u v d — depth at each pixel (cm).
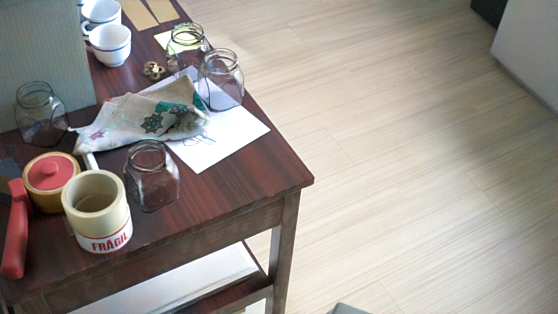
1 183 98.0
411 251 178.5
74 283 96.5
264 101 216.7
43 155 99.4
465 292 170.3
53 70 105.6
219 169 107.0
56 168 96.0
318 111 215.1
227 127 113.8
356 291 168.4
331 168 197.9
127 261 99.7
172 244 103.0
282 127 208.7
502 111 222.3
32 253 93.0
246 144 111.4
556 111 221.2
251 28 244.7
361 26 250.9
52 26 99.5
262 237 178.3
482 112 221.1
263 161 108.9
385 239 180.7
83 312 122.0
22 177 96.0
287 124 209.8
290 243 122.1
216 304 128.0
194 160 107.9
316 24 249.6
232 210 101.4
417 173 199.0
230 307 130.1
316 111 215.1
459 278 173.3
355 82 226.9
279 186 105.4
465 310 166.4
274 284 132.2
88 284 98.6
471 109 221.7
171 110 109.8
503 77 235.7
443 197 193.0
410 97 223.6
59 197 95.4
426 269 174.6
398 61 237.2
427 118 216.8
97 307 123.0
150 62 123.8
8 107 106.1
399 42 245.5
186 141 110.8
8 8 93.3
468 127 215.2
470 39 250.8
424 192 193.8
